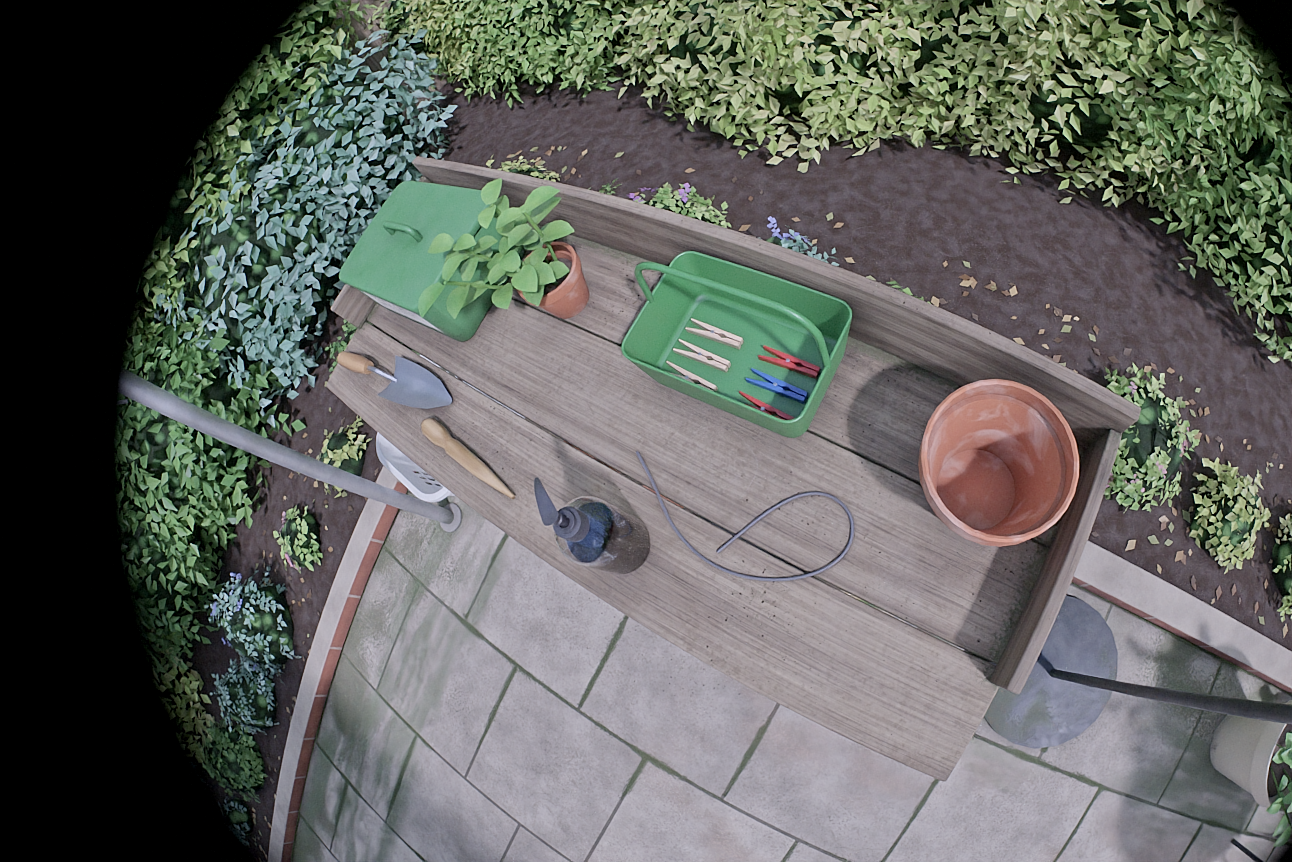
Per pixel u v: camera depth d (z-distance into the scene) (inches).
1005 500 23.63
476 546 62.97
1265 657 42.98
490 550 62.56
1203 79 35.17
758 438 26.23
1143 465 47.37
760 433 26.27
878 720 22.22
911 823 48.40
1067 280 59.08
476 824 53.62
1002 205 62.90
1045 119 56.22
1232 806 40.87
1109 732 47.43
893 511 24.49
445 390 29.23
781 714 53.50
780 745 52.64
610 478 26.76
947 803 48.44
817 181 67.29
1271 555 46.67
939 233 62.88
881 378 26.15
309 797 56.70
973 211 63.15
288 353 68.26
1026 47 42.12
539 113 80.87
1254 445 50.28
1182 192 48.65
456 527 63.69
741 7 50.56
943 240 62.55
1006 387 20.15
